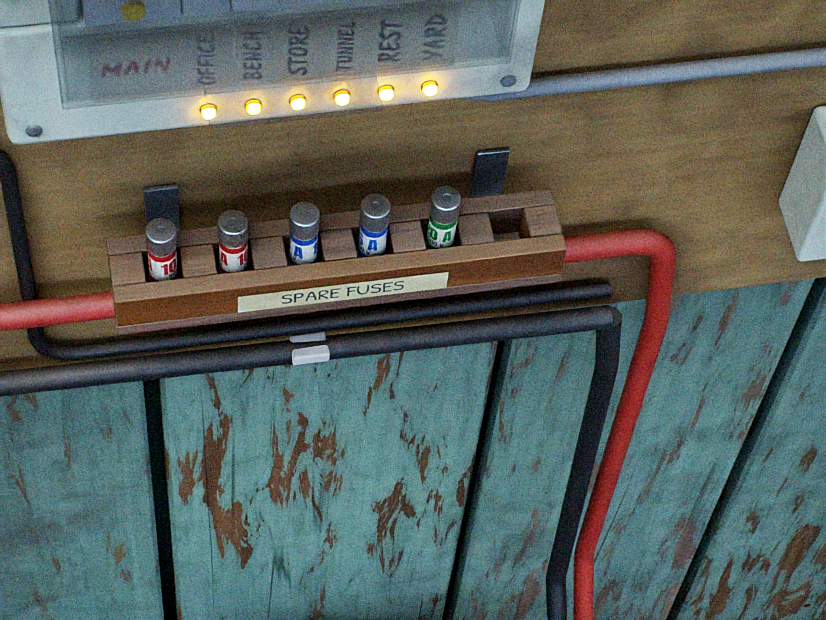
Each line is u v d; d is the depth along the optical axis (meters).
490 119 0.984
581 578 1.412
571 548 1.355
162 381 1.233
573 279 1.126
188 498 1.369
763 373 1.363
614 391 1.347
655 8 0.933
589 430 1.231
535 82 0.952
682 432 1.418
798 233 1.066
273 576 1.501
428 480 1.411
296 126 0.961
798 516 1.582
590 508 1.346
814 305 1.306
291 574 1.504
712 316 1.284
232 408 1.274
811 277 1.172
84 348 1.083
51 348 1.073
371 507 1.431
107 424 1.263
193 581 1.484
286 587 1.523
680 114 1.009
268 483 1.371
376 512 1.440
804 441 1.467
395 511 1.444
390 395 1.296
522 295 1.117
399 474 1.395
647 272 1.134
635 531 1.550
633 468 1.454
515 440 1.382
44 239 1.003
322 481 1.383
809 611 1.764
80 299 1.026
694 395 1.373
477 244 0.987
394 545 1.493
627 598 1.663
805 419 1.436
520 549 1.540
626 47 0.954
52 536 1.381
